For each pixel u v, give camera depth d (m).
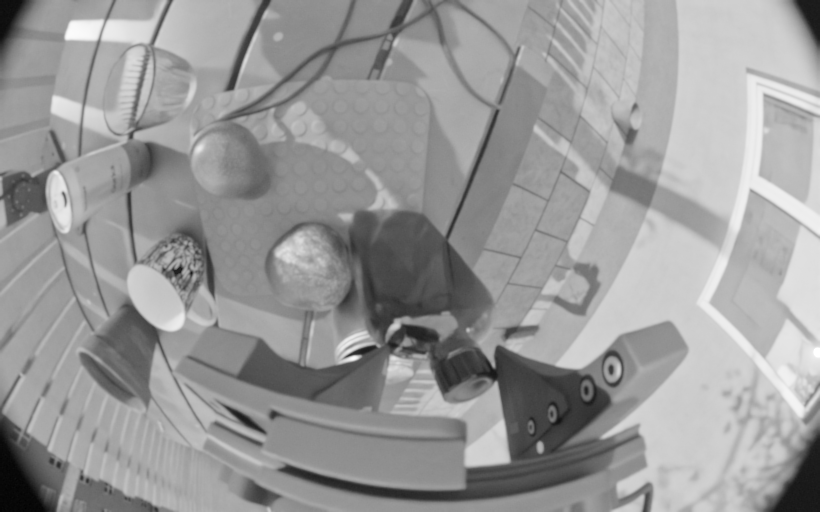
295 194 0.256
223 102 0.188
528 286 1.562
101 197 0.100
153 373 0.298
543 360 1.658
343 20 0.189
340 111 0.232
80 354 0.097
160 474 0.475
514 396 0.095
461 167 0.298
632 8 0.789
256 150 0.183
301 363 1.342
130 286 0.151
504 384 0.112
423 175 0.286
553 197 1.295
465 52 0.235
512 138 0.611
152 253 0.168
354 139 0.249
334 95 0.223
